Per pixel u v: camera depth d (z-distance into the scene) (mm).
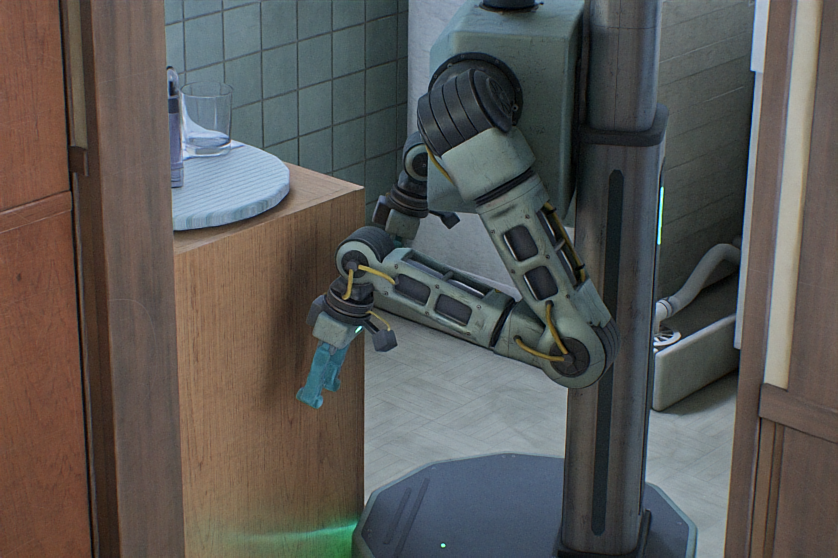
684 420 3865
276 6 4005
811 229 1706
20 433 2462
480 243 4145
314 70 4142
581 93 2620
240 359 2769
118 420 2512
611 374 2722
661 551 2877
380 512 2978
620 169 2608
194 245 2649
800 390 1762
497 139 2422
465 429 3820
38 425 2481
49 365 2469
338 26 4163
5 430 2441
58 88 2362
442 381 4021
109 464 2542
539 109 2531
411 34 4137
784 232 1733
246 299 2745
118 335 2473
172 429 2593
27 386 2450
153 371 2537
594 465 2780
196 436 2741
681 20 3918
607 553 2829
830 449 1758
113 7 2325
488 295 2535
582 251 2671
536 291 2488
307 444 2931
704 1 3964
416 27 4103
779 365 1777
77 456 2547
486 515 2972
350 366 2960
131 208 2432
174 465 2614
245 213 2724
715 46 4041
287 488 2923
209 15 3870
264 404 2833
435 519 2959
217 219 2697
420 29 4094
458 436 3791
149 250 2475
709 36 4018
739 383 1808
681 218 4118
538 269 2471
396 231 2973
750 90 4216
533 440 3779
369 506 2996
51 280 2434
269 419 2850
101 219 2405
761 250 1750
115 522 2571
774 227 1734
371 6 4225
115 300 2453
